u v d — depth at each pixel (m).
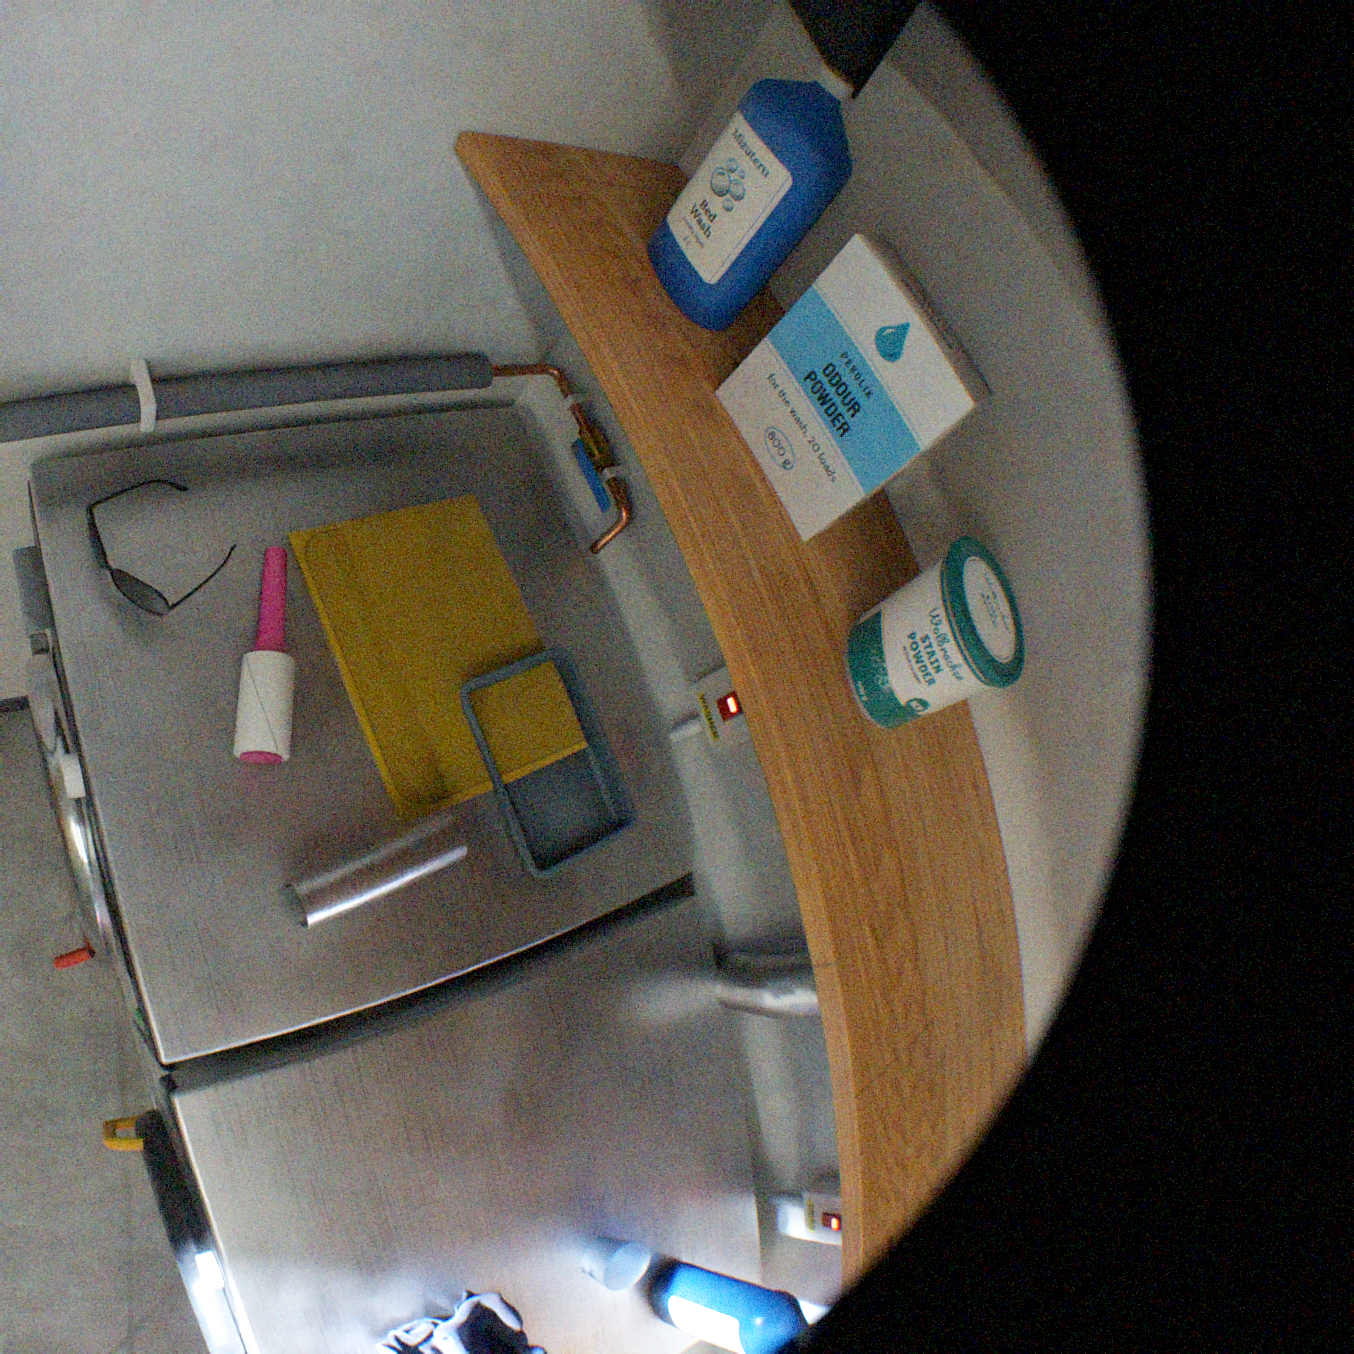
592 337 0.574
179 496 0.953
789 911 0.749
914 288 0.387
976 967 0.407
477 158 0.650
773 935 0.773
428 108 0.635
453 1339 0.538
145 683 0.860
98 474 0.949
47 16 0.476
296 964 0.767
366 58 0.572
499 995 0.778
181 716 0.852
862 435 0.449
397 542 0.962
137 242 0.724
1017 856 0.441
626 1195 0.689
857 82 0.461
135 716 0.844
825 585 0.517
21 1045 1.600
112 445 1.031
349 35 0.547
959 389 0.357
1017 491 0.432
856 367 0.435
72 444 1.005
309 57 0.564
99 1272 1.392
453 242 0.817
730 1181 0.698
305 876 0.713
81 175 0.631
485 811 0.859
